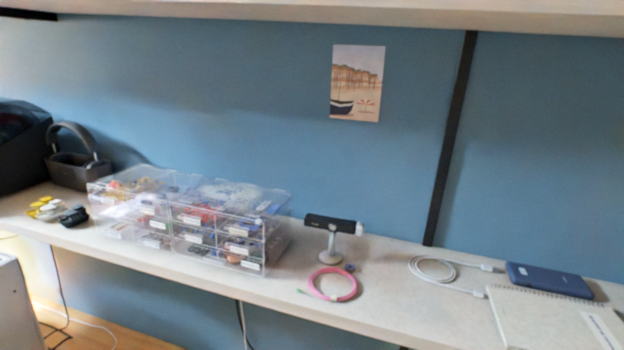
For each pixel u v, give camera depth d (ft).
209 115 2.720
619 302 2.030
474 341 1.684
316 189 2.655
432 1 1.189
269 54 2.402
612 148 1.972
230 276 2.045
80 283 4.065
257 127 2.627
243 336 3.495
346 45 2.221
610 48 1.820
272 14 1.819
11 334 2.904
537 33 1.866
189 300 3.559
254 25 2.364
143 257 2.163
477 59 2.027
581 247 2.208
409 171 2.385
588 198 2.099
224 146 2.776
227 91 2.600
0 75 3.284
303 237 2.519
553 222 2.209
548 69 1.936
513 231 2.306
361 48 2.199
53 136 3.023
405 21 1.720
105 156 3.222
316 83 2.372
